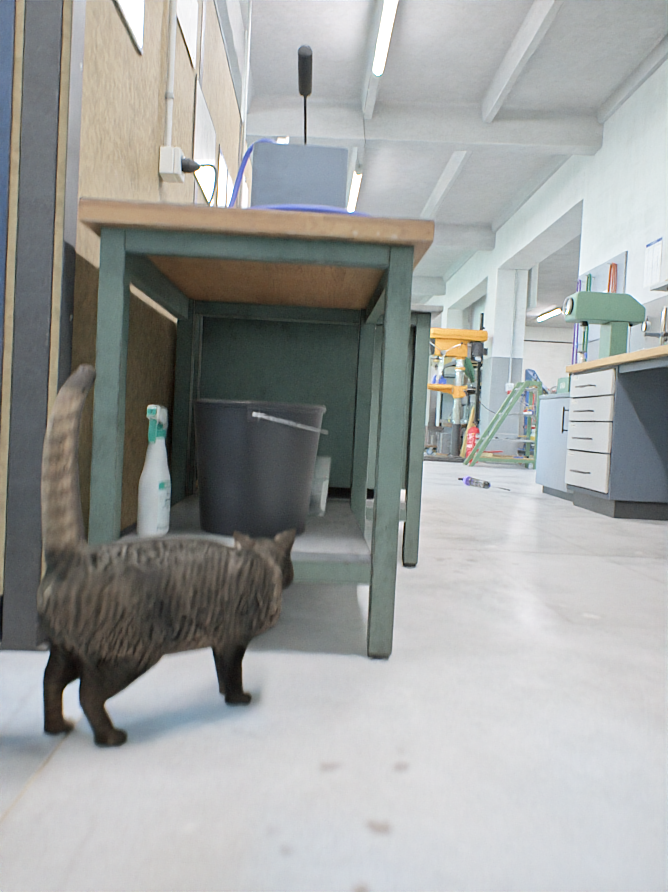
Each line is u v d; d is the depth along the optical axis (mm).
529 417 7747
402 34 4313
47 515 798
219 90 2694
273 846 662
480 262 9084
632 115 4802
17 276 1126
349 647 1258
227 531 1261
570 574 2012
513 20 4140
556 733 942
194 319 1845
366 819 715
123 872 613
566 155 5942
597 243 5295
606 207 5162
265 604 956
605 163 5221
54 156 1122
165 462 1260
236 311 1844
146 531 1229
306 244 1162
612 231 5035
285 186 1212
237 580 924
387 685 1084
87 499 1322
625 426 3394
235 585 921
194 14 2096
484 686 1101
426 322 1970
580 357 4400
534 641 1351
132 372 1605
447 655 1242
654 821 739
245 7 4061
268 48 4505
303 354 2004
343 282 1509
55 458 792
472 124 5250
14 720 898
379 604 1188
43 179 1123
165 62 1777
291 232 1132
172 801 730
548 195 6496
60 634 795
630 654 1301
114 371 1157
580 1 3942
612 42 4357
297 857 647
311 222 1132
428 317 1970
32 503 1139
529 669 1191
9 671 1062
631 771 846
